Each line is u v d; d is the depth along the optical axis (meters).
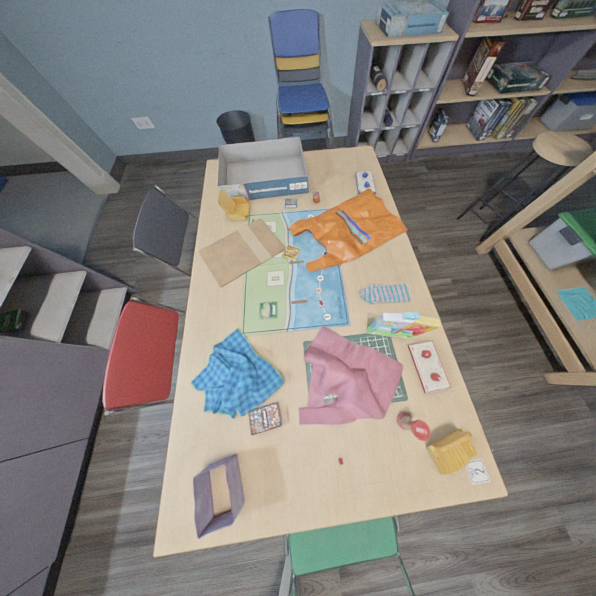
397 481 0.502
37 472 0.881
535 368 1.302
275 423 0.540
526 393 1.245
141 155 2.074
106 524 1.023
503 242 1.448
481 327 1.413
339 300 0.696
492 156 2.154
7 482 0.796
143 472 1.105
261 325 0.663
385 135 2.081
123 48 1.432
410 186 1.982
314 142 2.173
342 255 0.759
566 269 1.334
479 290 1.527
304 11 1.363
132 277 1.597
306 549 0.663
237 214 0.817
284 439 0.539
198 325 0.667
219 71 1.597
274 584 0.936
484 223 1.787
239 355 0.588
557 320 1.428
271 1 1.332
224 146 0.920
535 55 1.742
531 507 1.035
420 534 0.999
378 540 0.670
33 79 1.444
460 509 1.034
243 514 0.480
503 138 2.067
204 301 0.701
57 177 2.077
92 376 1.141
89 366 1.132
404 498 0.489
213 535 0.466
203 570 0.956
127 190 1.992
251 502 0.489
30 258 1.046
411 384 0.590
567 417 1.192
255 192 0.862
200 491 0.462
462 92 1.728
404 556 0.969
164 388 0.709
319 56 1.525
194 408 0.570
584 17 1.437
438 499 0.488
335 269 0.746
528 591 0.921
